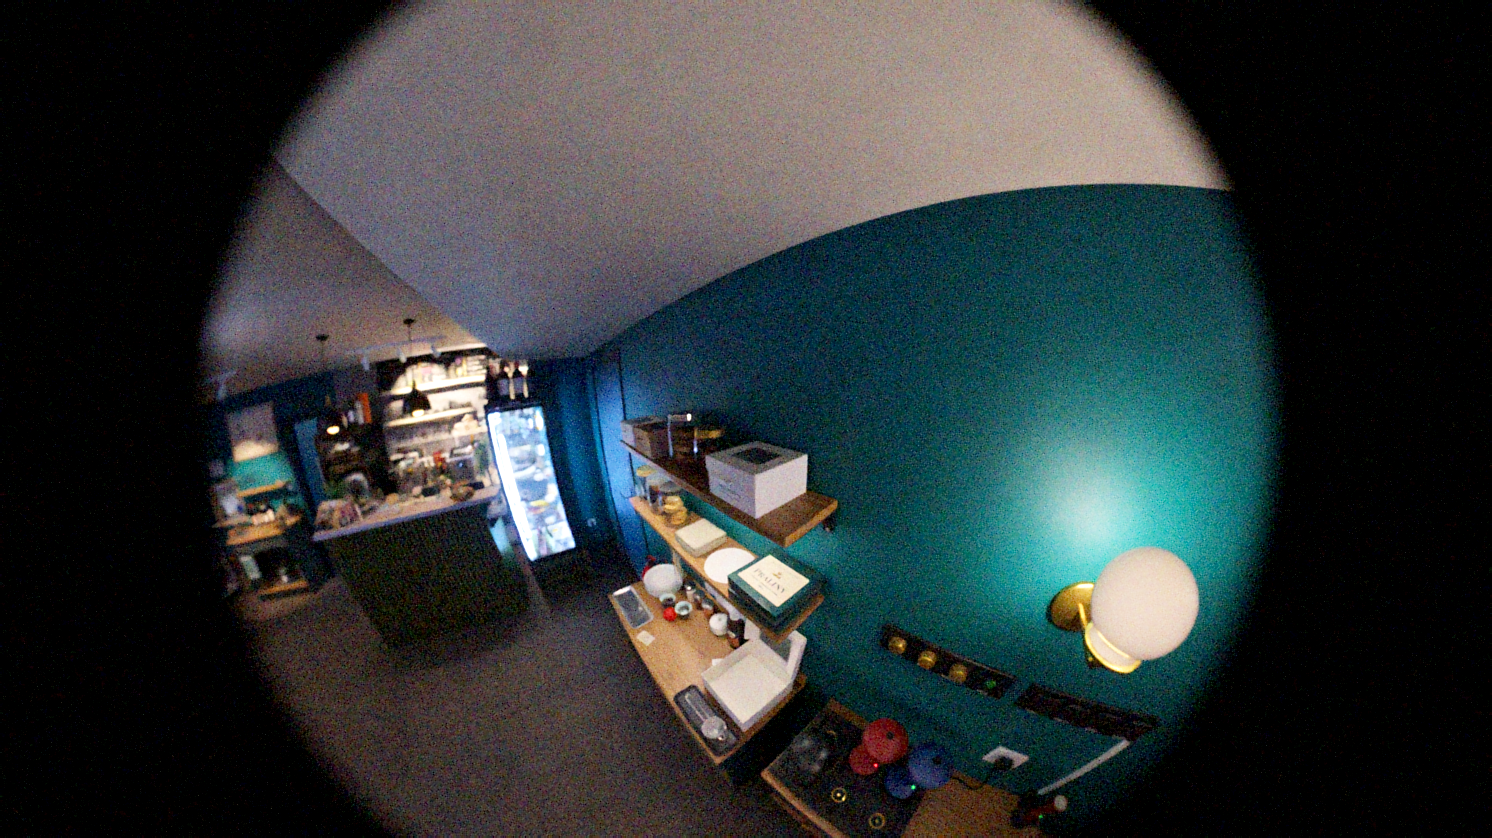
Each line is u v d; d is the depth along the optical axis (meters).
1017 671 0.215
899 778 0.269
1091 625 0.107
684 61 0.096
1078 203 0.115
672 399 0.972
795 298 0.496
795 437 0.561
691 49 0.085
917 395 0.357
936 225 0.271
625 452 1.638
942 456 0.339
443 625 1.095
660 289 0.711
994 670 0.245
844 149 0.197
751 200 0.313
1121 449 0.137
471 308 0.510
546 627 1.517
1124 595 0.071
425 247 0.206
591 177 0.218
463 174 0.132
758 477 0.436
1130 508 0.123
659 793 0.569
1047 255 0.172
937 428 0.340
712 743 0.461
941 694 0.321
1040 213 0.159
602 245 0.397
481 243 0.268
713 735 0.479
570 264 0.444
